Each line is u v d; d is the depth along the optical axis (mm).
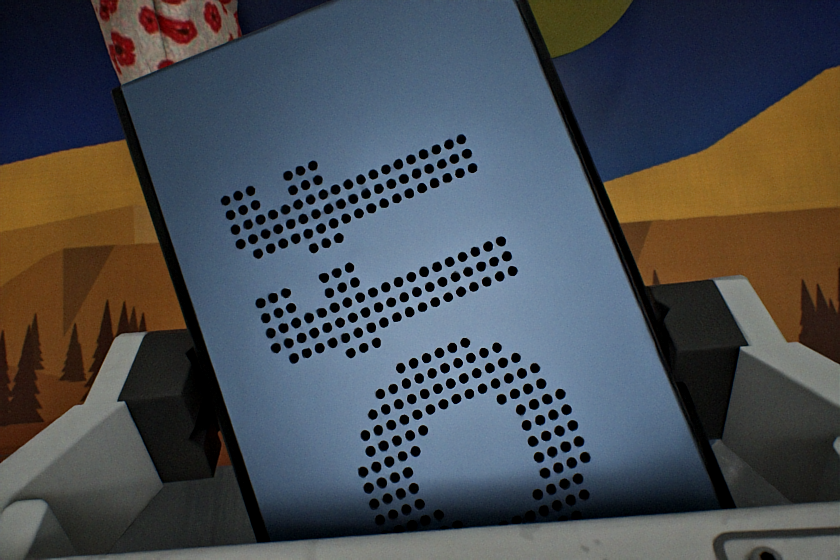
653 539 69
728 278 111
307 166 110
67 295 313
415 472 104
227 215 110
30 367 307
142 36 262
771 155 292
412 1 112
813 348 273
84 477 101
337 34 112
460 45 110
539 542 70
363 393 105
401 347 106
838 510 69
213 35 283
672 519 71
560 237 106
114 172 325
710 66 304
